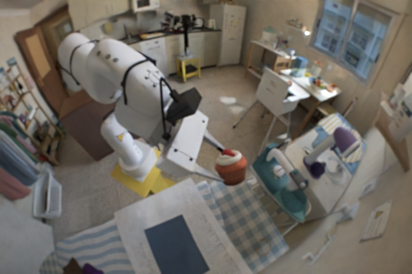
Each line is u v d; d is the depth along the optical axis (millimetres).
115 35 2020
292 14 1526
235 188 507
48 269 195
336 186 509
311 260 245
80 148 1649
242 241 390
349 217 266
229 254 363
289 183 414
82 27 1371
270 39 2016
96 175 1415
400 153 130
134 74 169
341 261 145
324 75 1588
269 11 1872
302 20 1441
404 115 115
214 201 476
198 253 365
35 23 742
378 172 284
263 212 447
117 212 431
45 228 776
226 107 2162
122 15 1792
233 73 2926
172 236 397
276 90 1147
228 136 1802
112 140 382
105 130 360
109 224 399
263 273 362
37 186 974
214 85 2570
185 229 413
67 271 231
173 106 195
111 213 1169
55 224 944
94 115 1180
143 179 550
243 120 1989
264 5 1875
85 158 1551
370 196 242
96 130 1293
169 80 2703
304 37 1573
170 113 202
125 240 374
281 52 1805
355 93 1205
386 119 213
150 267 328
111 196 1280
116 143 398
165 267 332
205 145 1713
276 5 1667
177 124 253
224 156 296
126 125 223
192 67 2536
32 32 725
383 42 484
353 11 635
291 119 2040
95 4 1204
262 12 2016
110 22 1738
